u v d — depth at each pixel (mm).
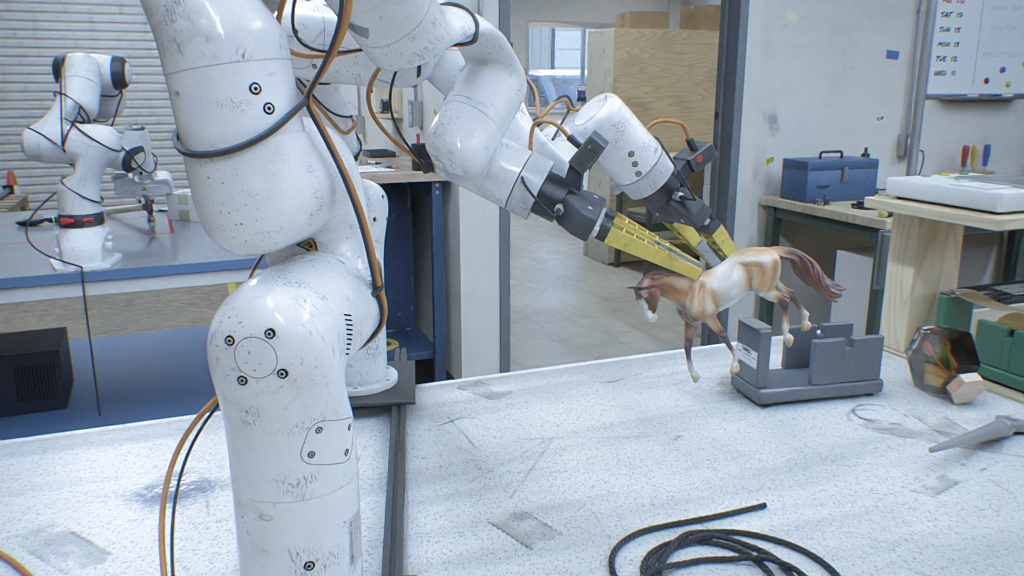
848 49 3551
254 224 542
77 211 2274
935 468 1027
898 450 1077
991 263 4181
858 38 3557
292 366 550
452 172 879
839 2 3478
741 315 3662
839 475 1009
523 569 813
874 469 1024
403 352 1406
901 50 3659
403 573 806
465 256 3110
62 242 2242
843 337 1311
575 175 932
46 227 2893
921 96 1441
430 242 3485
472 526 892
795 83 3489
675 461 1046
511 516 913
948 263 1457
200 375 2976
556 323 4432
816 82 3527
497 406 1224
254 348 544
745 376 1246
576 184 936
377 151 3820
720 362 1418
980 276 4173
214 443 1097
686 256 959
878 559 830
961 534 877
